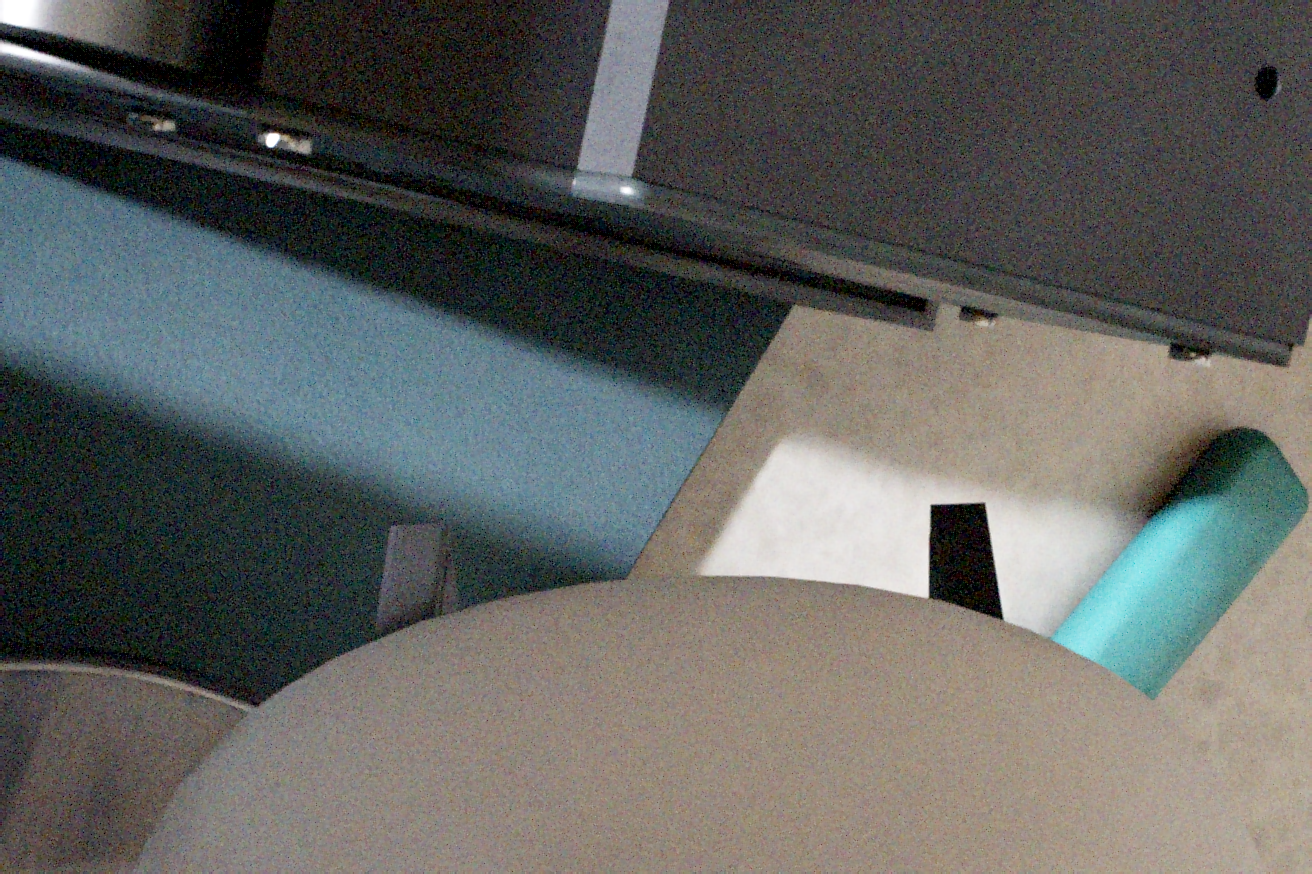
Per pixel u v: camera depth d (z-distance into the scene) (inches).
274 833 6.10
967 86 11.96
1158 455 19.17
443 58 11.08
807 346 17.36
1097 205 12.49
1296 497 19.34
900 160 11.84
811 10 11.44
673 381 16.75
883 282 13.88
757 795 5.84
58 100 13.01
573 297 16.25
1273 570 20.02
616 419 16.58
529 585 16.49
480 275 15.88
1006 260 12.27
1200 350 13.30
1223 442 19.22
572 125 11.46
